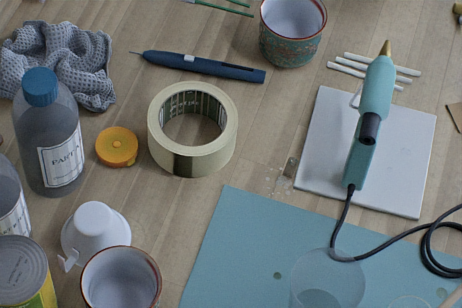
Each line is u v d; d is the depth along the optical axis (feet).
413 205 3.488
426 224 3.456
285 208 3.467
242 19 3.934
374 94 3.280
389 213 3.485
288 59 3.741
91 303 3.022
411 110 3.716
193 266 3.321
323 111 3.685
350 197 3.461
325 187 3.504
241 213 3.444
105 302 3.204
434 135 3.688
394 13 4.010
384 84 3.307
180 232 3.394
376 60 3.375
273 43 3.687
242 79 3.733
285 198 3.495
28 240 2.971
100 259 3.101
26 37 3.685
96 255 3.083
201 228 3.408
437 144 3.667
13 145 3.540
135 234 3.378
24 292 2.877
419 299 3.306
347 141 3.618
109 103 3.616
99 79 3.600
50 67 3.584
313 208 3.481
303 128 3.664
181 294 3.267
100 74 3.653
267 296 3.278
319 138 3.617
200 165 3.445
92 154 3.541
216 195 3.483
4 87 3.486
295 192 3.511
